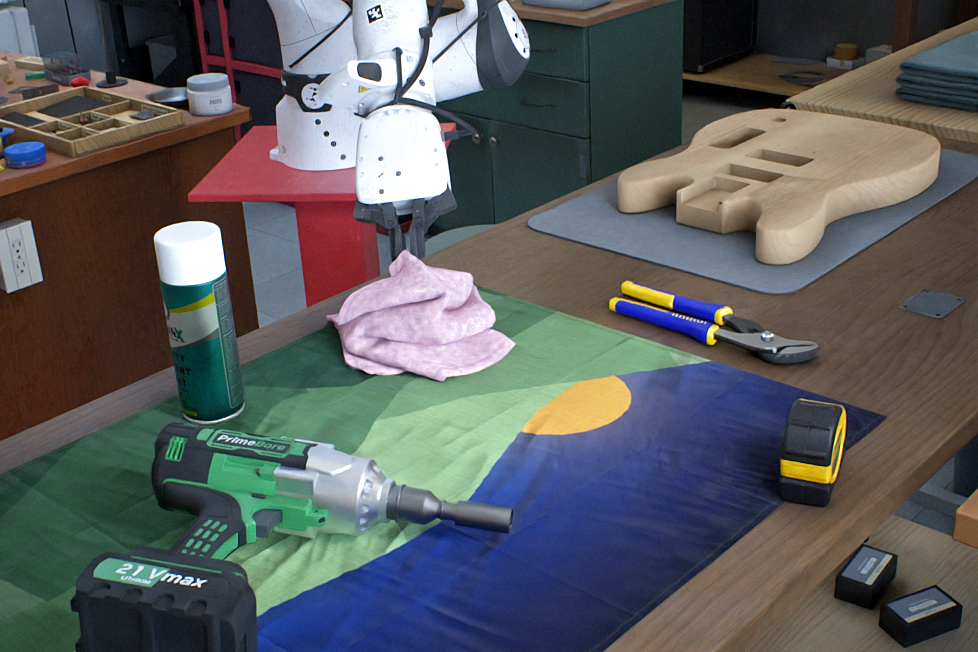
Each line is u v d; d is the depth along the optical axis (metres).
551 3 3.403
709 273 1.518
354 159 1.919
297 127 1.907
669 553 1.020
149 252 2.585
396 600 0.982
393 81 1.412
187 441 1.047
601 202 1.756
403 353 1.320
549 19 3.354
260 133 2.103
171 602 0.864
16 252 2.319
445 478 1.137
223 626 0.858
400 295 1.322
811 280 1.486
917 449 1.145
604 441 1.182
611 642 0.925
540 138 3.535
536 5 3.436
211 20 4.324
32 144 2.373
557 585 0.989
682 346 1.354
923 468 1.133
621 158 3.560
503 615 0.959
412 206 1.440
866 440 1.163
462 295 1.408
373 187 1.404
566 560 1.018
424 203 1.405
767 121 1.907
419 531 1.064
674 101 3.681
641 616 0.950
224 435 1.059
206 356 1.215
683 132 4.917
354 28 1.471
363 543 1.053
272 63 4.178
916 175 1.702
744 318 1.408
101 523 1.097
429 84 1.441
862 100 2.157
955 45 2.221
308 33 1.839
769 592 0.970
